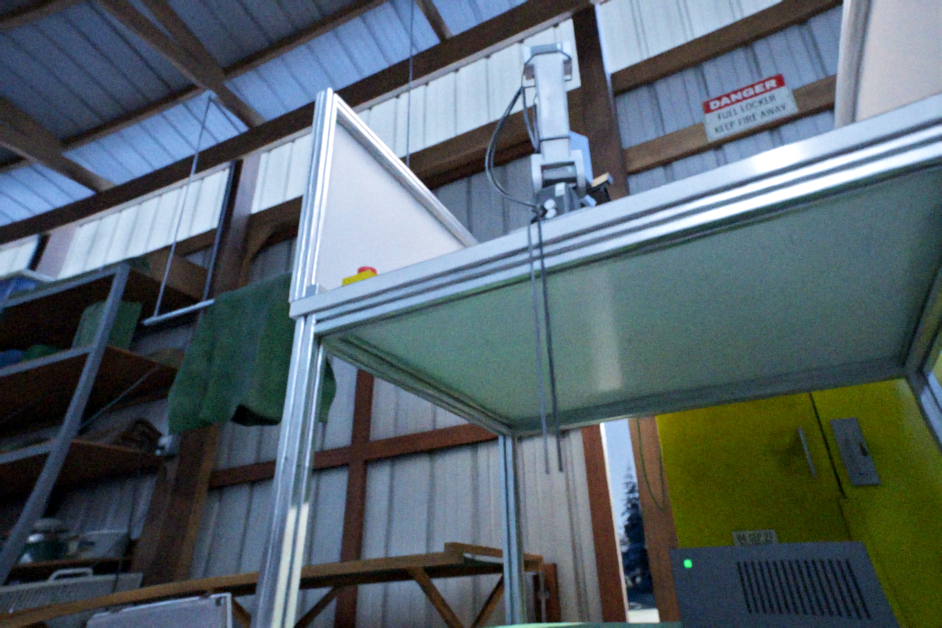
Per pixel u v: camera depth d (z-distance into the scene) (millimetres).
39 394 3712
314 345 1067
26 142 4456
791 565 877
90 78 4336
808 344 1317
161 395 3697
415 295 1005
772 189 788
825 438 1609
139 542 3050
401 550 2664
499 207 3255
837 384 1437
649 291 1065
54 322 3916
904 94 1120
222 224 3933
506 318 1142
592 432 2453
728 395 1524
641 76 3026
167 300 3707
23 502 3843
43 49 4239
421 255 1625
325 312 1075
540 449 2564
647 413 1610
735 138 2663
